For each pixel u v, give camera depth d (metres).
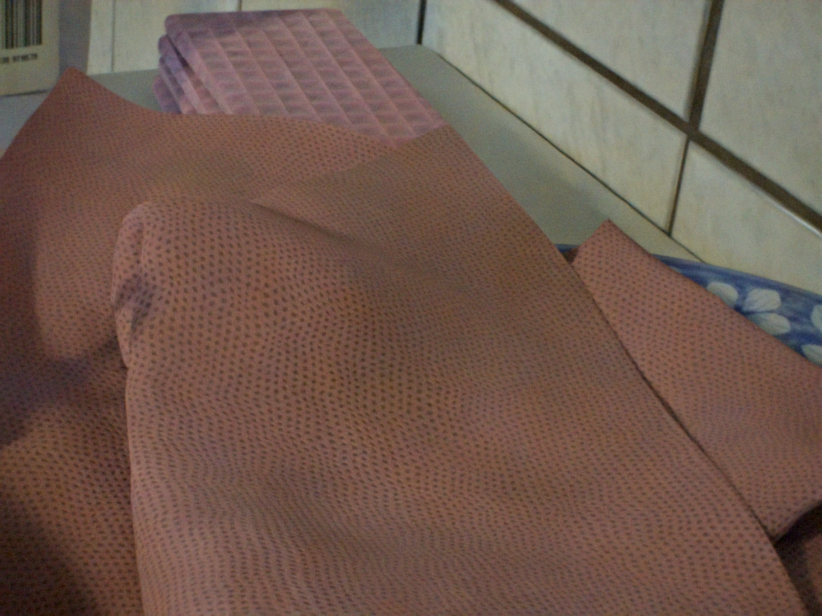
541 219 0.526
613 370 0.398
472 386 0.377
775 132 0.485
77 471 0.345
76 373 0.371
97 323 0.387
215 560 0.293
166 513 0.312
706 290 0.427
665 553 0.333
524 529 0.340
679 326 0.415
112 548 0.329
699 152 0.515
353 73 0.531
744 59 0.492
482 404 0.373
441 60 0.628
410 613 0.286
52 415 0.356
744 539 0.336
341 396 0.362
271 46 0.543
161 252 0.361
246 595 0.281
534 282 0.422
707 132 0.512
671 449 0.367
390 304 0.384
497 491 0.352
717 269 0.456
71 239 0.417
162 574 0.297
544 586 0.315
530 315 0.411
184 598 0.286
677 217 0.529
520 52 0.593
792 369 0.405
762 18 0.483
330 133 0.487
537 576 0.319
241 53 0.535
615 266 0.429
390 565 0.308
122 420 0.363
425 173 0.457
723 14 0.498
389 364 0.372
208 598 0.282
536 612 0.303
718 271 0.455
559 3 0.567
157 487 0.321
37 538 0.330
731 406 0.392
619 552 0.334
